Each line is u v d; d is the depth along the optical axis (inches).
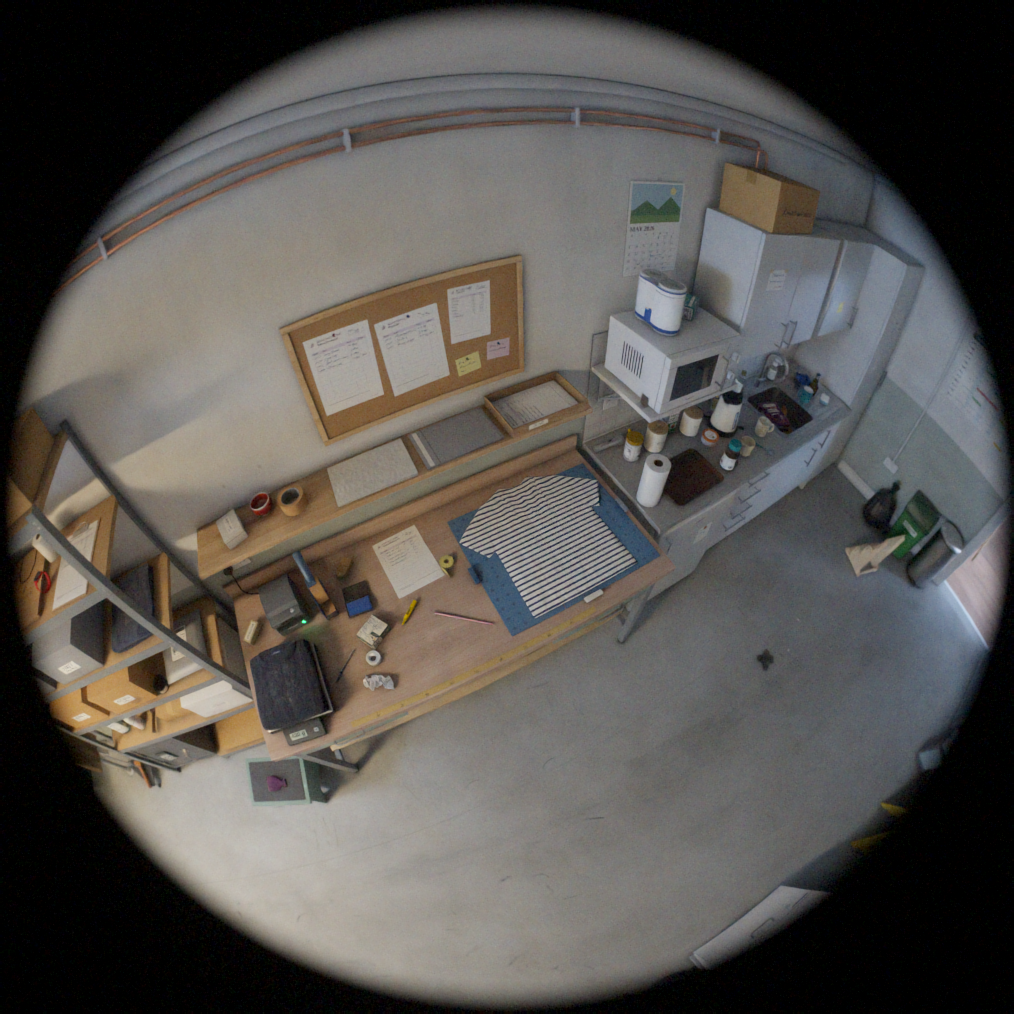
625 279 62.77
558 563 71.22
